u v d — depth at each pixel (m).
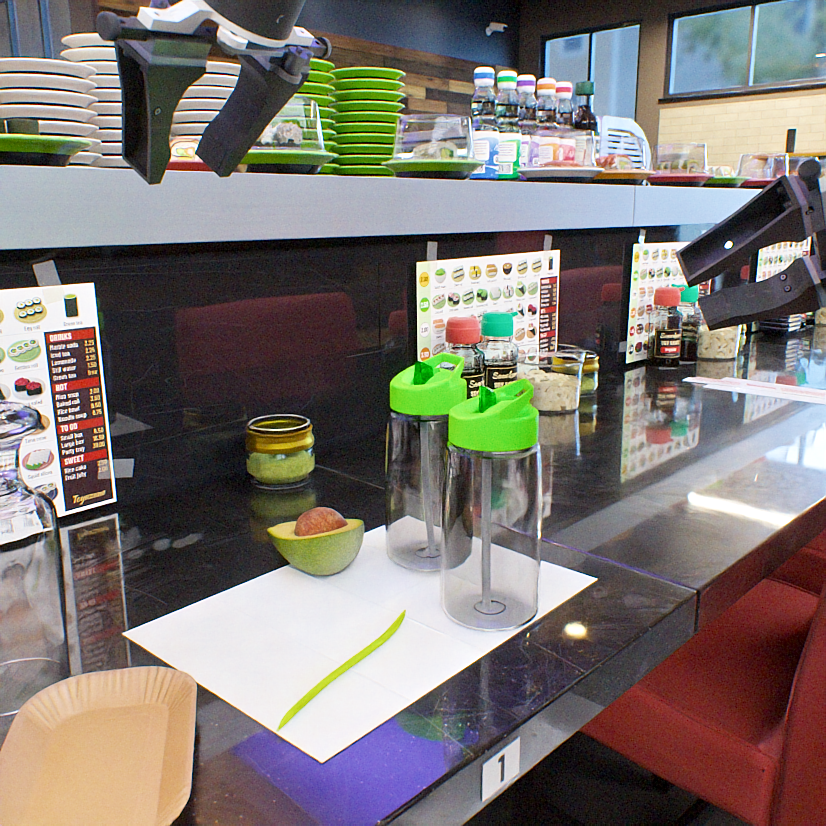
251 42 0.453
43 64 1.100
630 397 1.289
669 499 0.839
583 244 1.377
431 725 0.474
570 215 1.301
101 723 0.476
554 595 0.631
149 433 0.848
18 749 0.435
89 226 0.749
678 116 7.176
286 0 0.434
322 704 0.493
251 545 0.729
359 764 0.441
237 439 0.929
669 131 7.255
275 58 0.491
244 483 0.893
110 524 0.778
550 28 7.906
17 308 0.724
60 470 0.775
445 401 0.640
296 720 0.478
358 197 0.976
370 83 1.533
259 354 0.932
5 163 0.726
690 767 0.936
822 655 0.799
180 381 0.864
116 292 0.798
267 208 0.885
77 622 0.594
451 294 1.139
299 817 0.403
